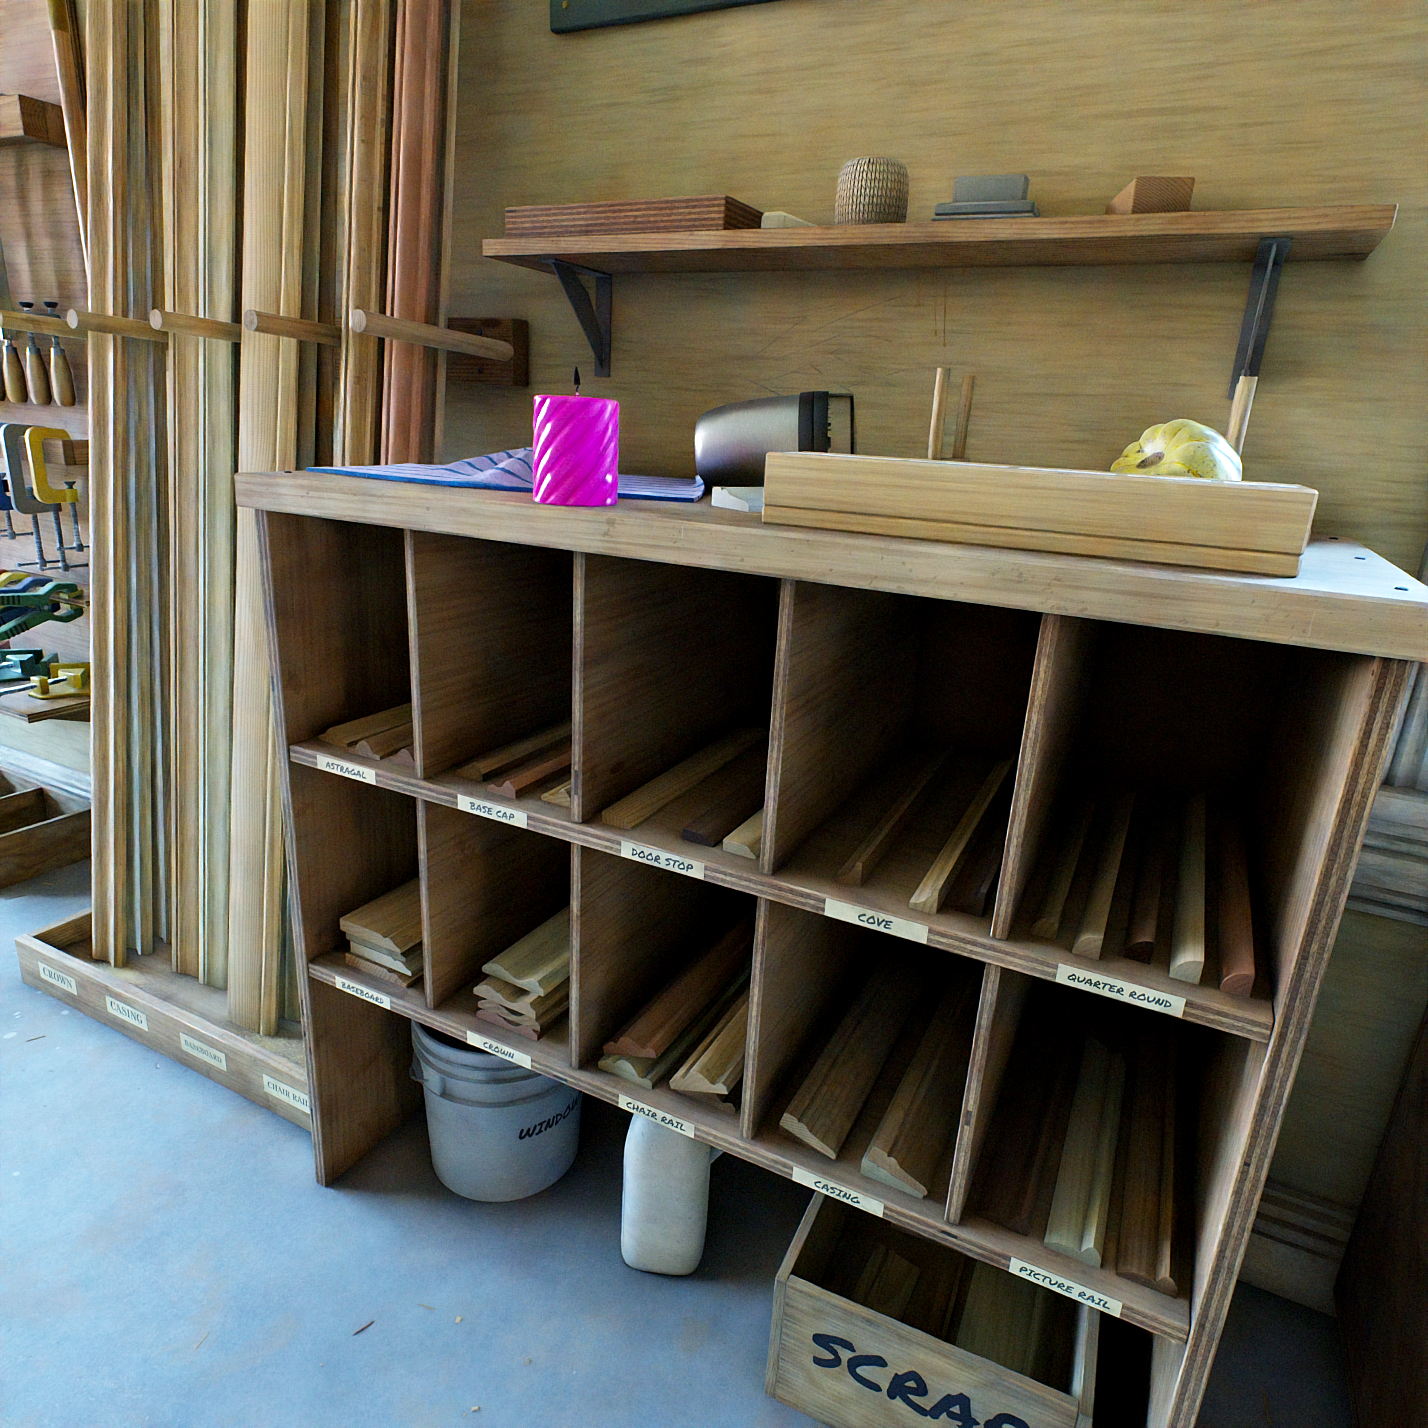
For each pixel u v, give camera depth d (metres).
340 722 1.095
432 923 1.014
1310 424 0.932
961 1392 0.876
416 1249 1.136
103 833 1.563
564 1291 1.092
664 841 0.850
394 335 1.107
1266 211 0.787
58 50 1.477
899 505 0.692
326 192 1.264
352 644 1.089
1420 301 0.871
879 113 1.041
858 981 1.139
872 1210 0.825
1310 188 0.887
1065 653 0.718
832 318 1.119
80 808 2.051
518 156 1.255
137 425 1.454
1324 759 0.649
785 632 0.734
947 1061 0.965
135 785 1.581
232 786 1.400
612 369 1.269
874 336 1.102
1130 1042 1.052
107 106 1.360
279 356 1.262
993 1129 0.909
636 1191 1.086
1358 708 0.575
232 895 1.429
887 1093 0.950
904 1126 0.861
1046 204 0.989
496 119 1.256
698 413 1.227
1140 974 0.680
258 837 1.387
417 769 0.959
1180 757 1.028
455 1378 0.988
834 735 0.881
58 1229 1.136
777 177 1.108
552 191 1.245
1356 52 0.849
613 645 0.870
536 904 1.189
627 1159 1.083
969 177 0.938
